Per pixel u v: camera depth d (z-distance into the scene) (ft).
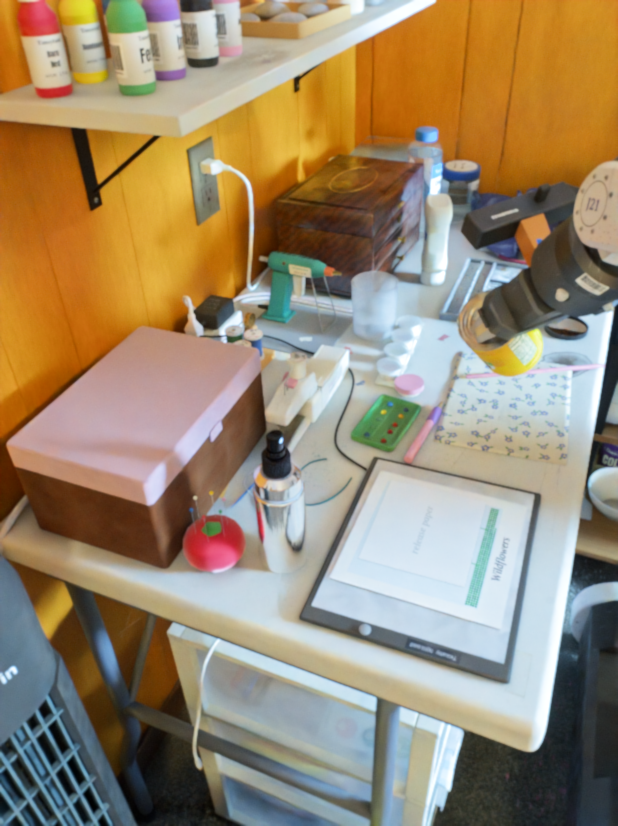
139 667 3.132
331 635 2.123
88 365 2.909
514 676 1.994
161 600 2.276
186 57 2.419
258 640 2.165
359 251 3.606
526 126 4.711
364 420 2.935
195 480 2.395
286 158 4.225
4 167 2.282
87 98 2.107
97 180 2.686
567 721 4.366
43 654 1.757
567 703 4.460
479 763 4.177
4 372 2.481
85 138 2.576
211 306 3.406
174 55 2.218
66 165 2.539
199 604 2.236
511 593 2.199
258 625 2.165
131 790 3.733
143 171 2.964
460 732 3.676
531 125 4.695
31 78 2.305
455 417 2.954
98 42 2.221
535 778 4.097
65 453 2.218
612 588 4.400
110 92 2.160
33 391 2.639
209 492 2.522
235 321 3.525
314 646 2.100
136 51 2.035
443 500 2.530
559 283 2.037
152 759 4.262
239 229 3.870
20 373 2.555
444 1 4.473
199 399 2.427
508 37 4.447
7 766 1.739
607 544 4.995
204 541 2.277
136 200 2.963
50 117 2.080
